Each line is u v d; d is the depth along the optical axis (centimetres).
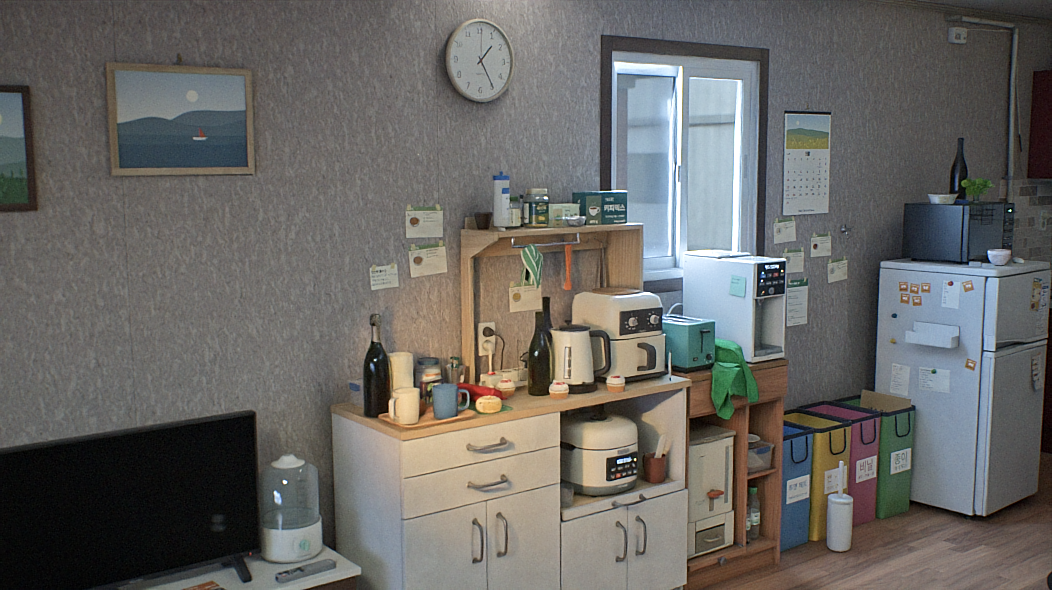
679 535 391.2
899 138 526.3
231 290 327.0
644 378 383.0
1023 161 599.1
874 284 526.4
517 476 342.2
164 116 308.1
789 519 449.0
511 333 393.8
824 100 488.4
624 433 373.2
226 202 323.1
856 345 522.7
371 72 348.0
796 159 479.6
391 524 324.0
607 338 367.7
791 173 478.5
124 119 301.5
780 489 431.1
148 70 303.4
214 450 302.3
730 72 452.3
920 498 501.8
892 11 512.1
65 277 297.4
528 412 341.8
